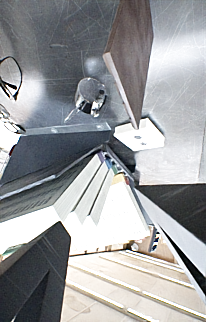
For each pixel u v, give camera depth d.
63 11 0.178
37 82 0.288
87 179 0.275
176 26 0.169
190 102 0.258
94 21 0.180
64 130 0.429
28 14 0.188
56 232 0.063
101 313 2.827
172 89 0.242
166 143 0.388
